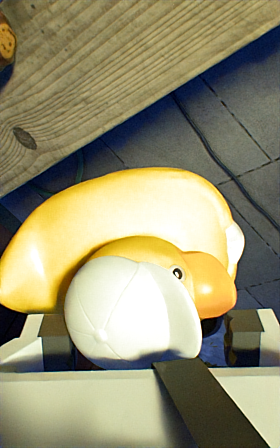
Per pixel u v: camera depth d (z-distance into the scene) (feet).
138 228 0.658
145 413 0.417
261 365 0.586
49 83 1.468
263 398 0.430
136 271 0.539
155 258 0.564
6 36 1.272
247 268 6.299
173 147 5.455
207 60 1.257
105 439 0.393
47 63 1.425
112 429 0.402
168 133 5.356
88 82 1.420
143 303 0.526
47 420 0.412
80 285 0.547
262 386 0.443
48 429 0.404
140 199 0.668
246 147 5.141
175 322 0.530
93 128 1.523
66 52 1.380
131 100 1.411
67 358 0.587
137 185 0.679
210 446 0.334
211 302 0.591
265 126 4.913
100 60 1.360
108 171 6.013
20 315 6.908
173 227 0.660
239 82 4.704
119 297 0.526
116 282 0.531
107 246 0.593
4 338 6.696
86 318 0.535
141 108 1.418
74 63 1.394
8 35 1.277
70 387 0.447
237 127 5.023
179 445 0.386
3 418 0.416
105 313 0.526
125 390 0.442
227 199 5.685
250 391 0.438
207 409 0.383
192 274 0.590
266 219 5.675
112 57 1.342
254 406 0.421
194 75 1.297
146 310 0.526
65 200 0.694
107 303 0.527
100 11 1.267
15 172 1.773
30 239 0.695
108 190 0.682
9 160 1.743
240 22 1.168
